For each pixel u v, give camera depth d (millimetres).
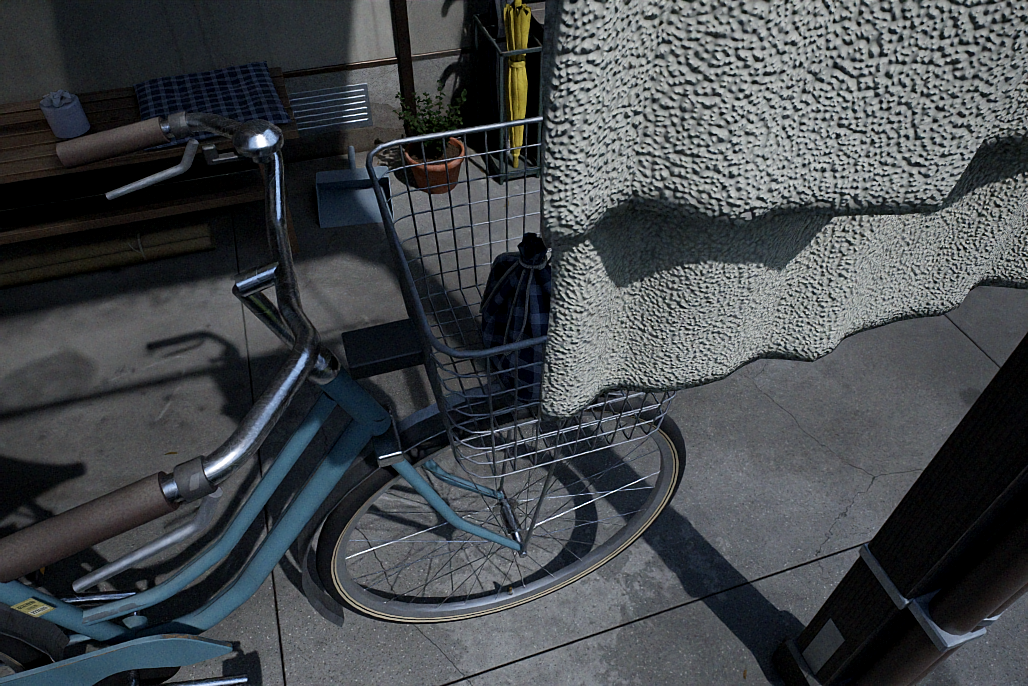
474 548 1592
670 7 195
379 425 942
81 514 508
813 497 1689
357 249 2285
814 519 1650
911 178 244
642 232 295
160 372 1928
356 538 1605
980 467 849
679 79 209
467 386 1907
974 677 1417
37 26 2073
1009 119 271
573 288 293
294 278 725
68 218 2157
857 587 1130
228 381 1910
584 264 283
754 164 228
